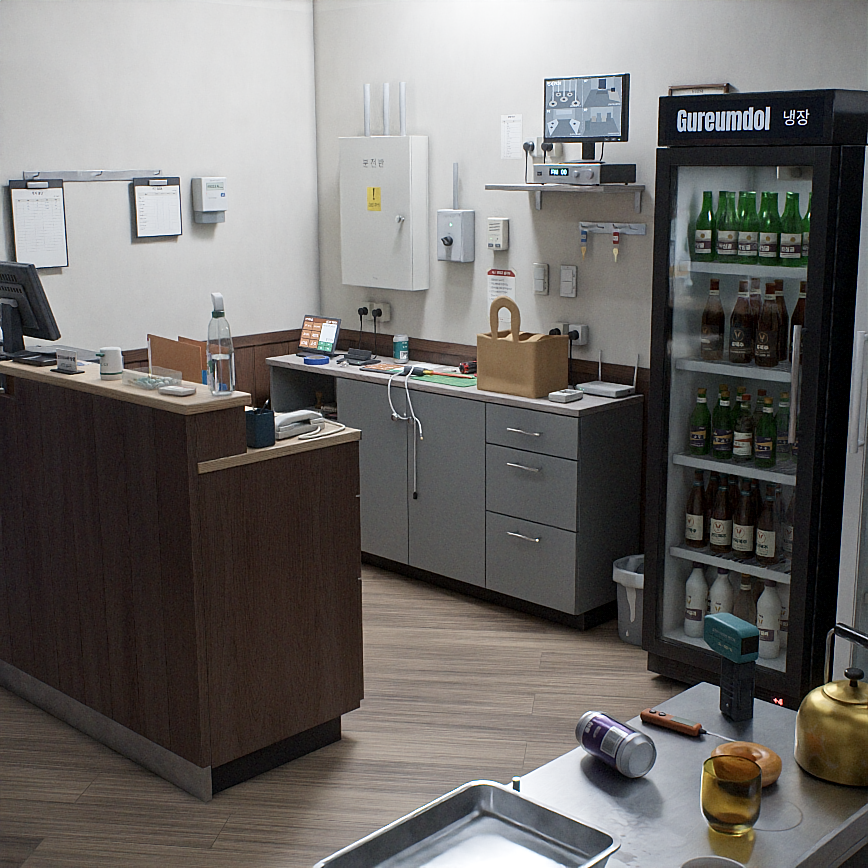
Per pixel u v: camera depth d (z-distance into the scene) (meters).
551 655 4.531
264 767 3.677
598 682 4.296
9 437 3.974
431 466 5.091
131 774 3.675
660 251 3.980
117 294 5.236
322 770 3.691
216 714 3.496
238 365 5.732
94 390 3.577
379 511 5.351
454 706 4.115
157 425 3.382
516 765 3.714
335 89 5.721
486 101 5.120
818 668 3.942
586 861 1.639
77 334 5.131
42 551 3.939
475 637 4.705
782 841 1.688
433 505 5.118
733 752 1.872
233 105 5.512
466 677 4.344
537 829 1.705
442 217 5.285
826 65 4.107
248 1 5.492
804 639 3.846
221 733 3.518
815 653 3.912
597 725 1.897
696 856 1.653
